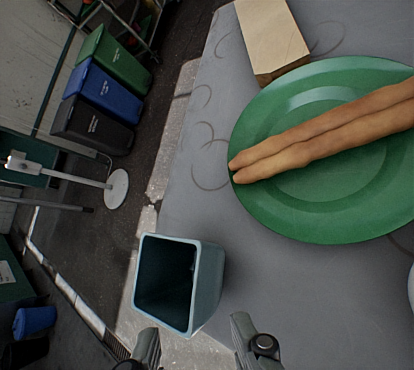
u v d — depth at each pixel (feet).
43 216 9.121
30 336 7.167
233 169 0.762
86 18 4.710
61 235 7.405
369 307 0.530
